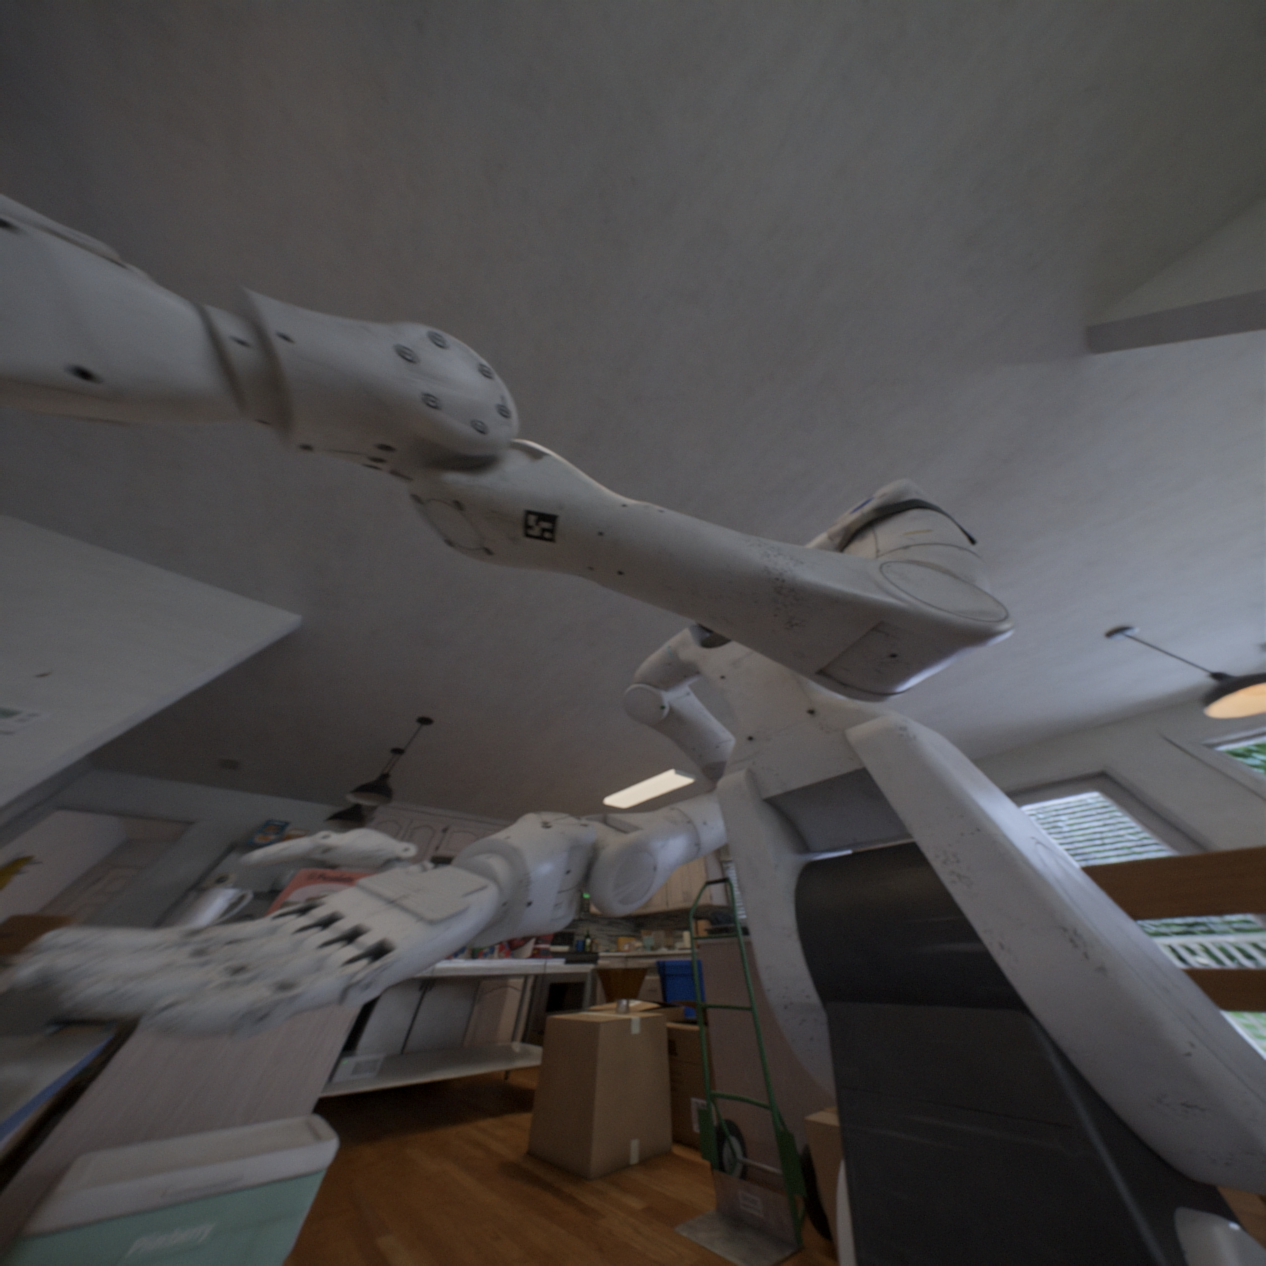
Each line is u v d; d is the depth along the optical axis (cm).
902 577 19.8
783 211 91.8
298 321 15.5
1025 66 77.3
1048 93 79.8
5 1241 85.8
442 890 21.2
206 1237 78.3
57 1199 73.4
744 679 41.6
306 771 344.2
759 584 19.7
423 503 23.5
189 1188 79.8
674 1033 211.0
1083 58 76.7
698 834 41.3
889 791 24.1
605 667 230.8
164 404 14.7
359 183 87.6
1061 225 94.2
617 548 21.3
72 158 84.3
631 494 146.3
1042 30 74.3
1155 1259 10.5
